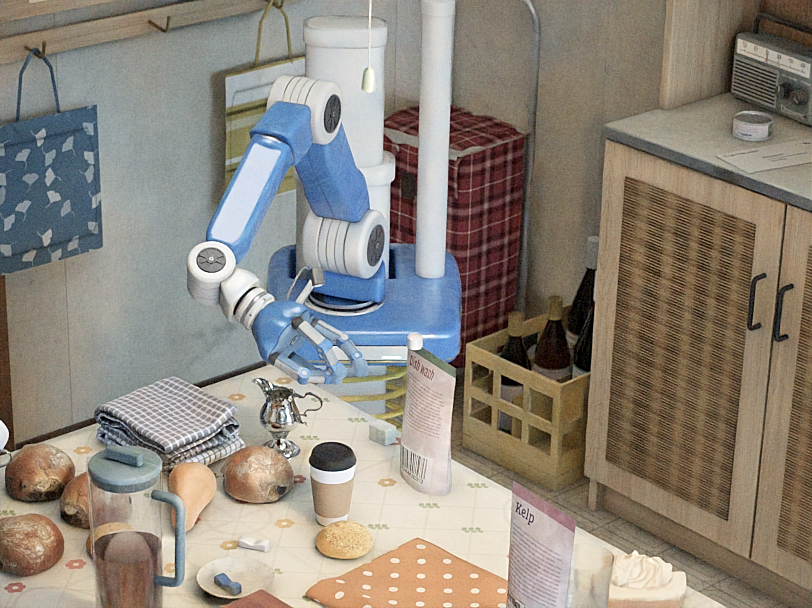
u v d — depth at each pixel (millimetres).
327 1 4758
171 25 4467
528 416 4550
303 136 3217
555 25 4779
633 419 4287
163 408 3148
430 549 2910
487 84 4999
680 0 4139
